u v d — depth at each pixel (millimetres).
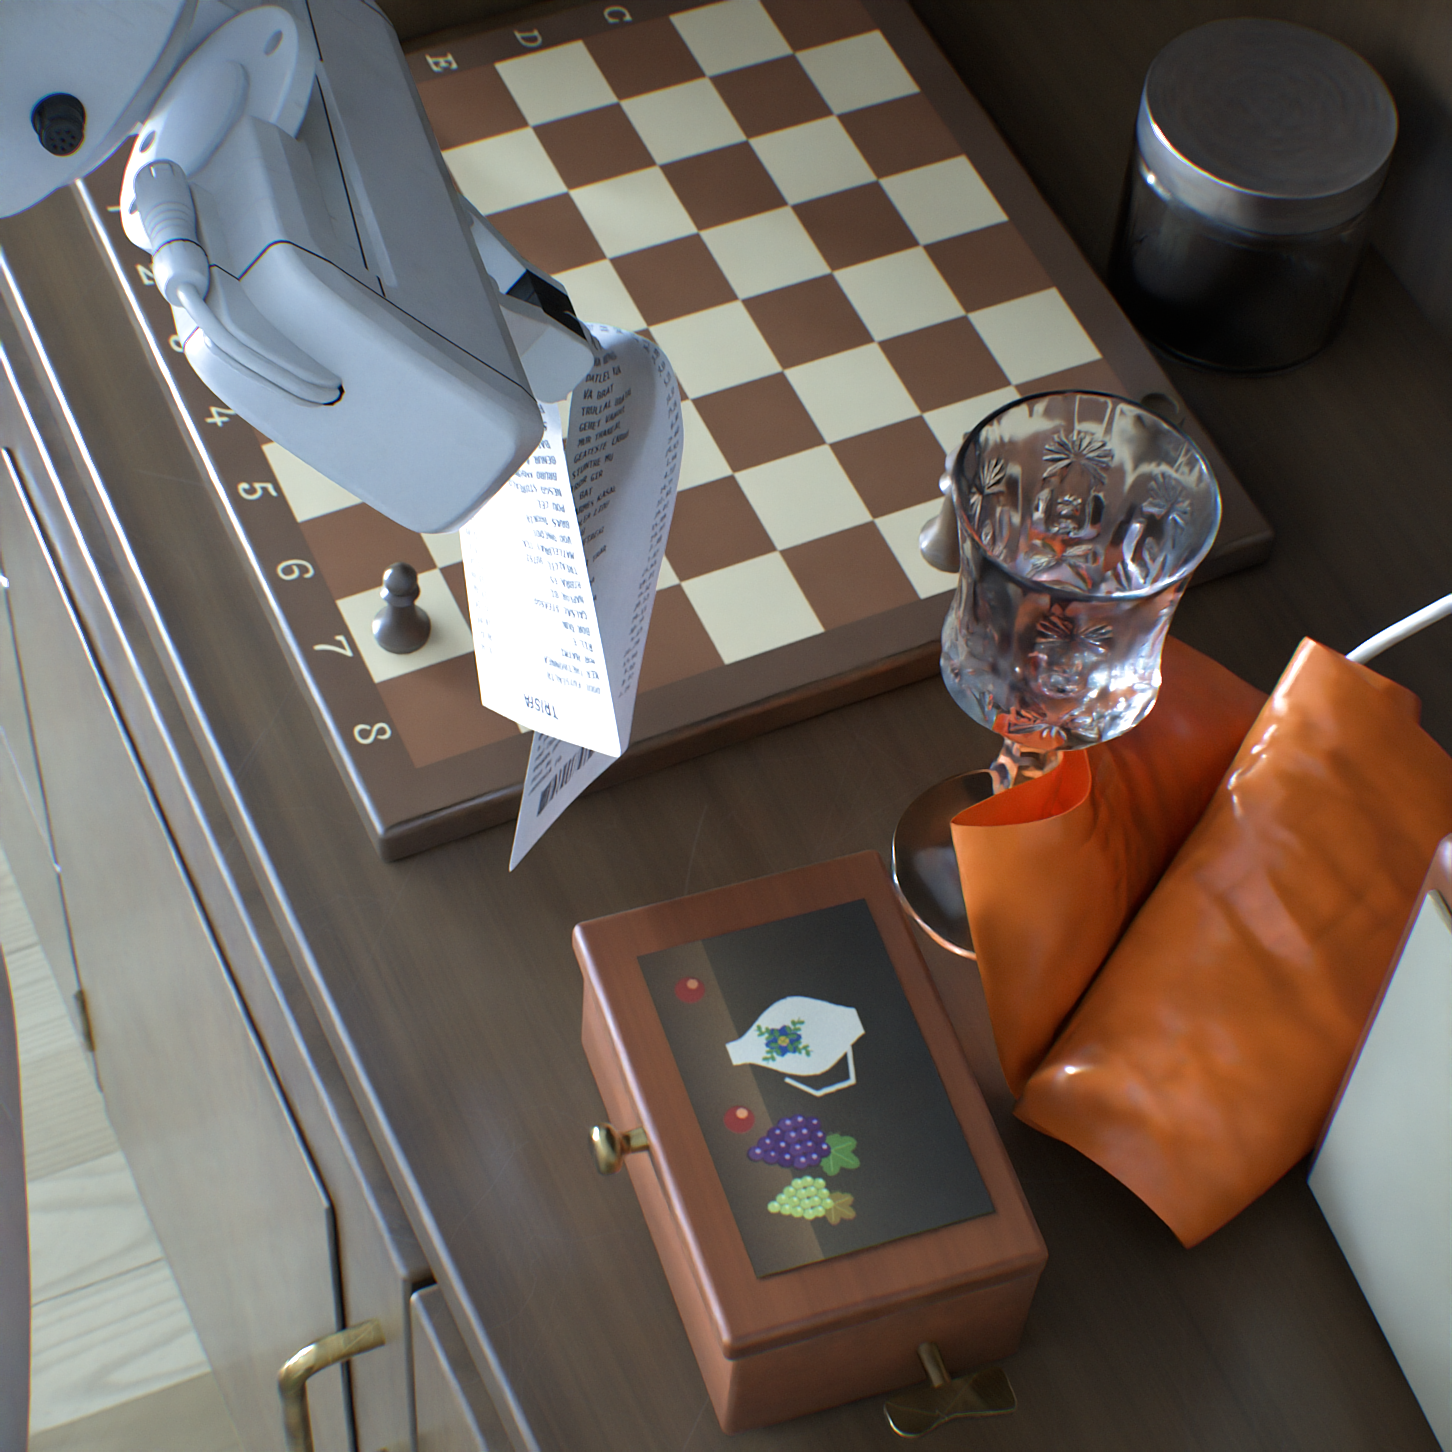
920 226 1157
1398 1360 914
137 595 1084
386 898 1010
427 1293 967
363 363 706
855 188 1165
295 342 702
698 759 1045
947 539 1065
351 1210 1018
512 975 997
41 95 706
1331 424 1138
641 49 1200
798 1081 904
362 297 707
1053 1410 926
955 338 1128
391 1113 969
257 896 1041
